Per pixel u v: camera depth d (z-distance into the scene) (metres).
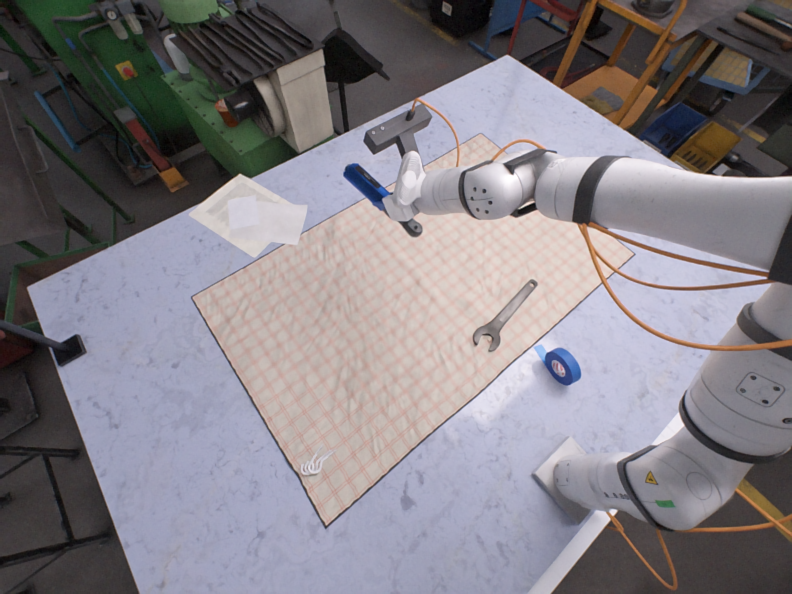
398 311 0.921
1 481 1.468
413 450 0.769
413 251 1.010
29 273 1.670
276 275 0.960
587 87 2.510
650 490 0.463
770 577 1.399
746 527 0.438
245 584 0.656
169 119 2.163
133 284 0.935
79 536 1.391
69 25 1.610
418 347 0.878
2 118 1.435
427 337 0.891
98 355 0.845
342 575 0.666
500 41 3.122
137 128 1.882
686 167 2.088
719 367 0.339
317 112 1.450
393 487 0.736
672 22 1.670
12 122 1.381
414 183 0.553
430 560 0.681
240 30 1.287
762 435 0.325
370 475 0.744
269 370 0.840
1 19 3.039
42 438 1.547
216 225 1.031
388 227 1.046
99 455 0.747
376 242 1.020
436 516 0.715
